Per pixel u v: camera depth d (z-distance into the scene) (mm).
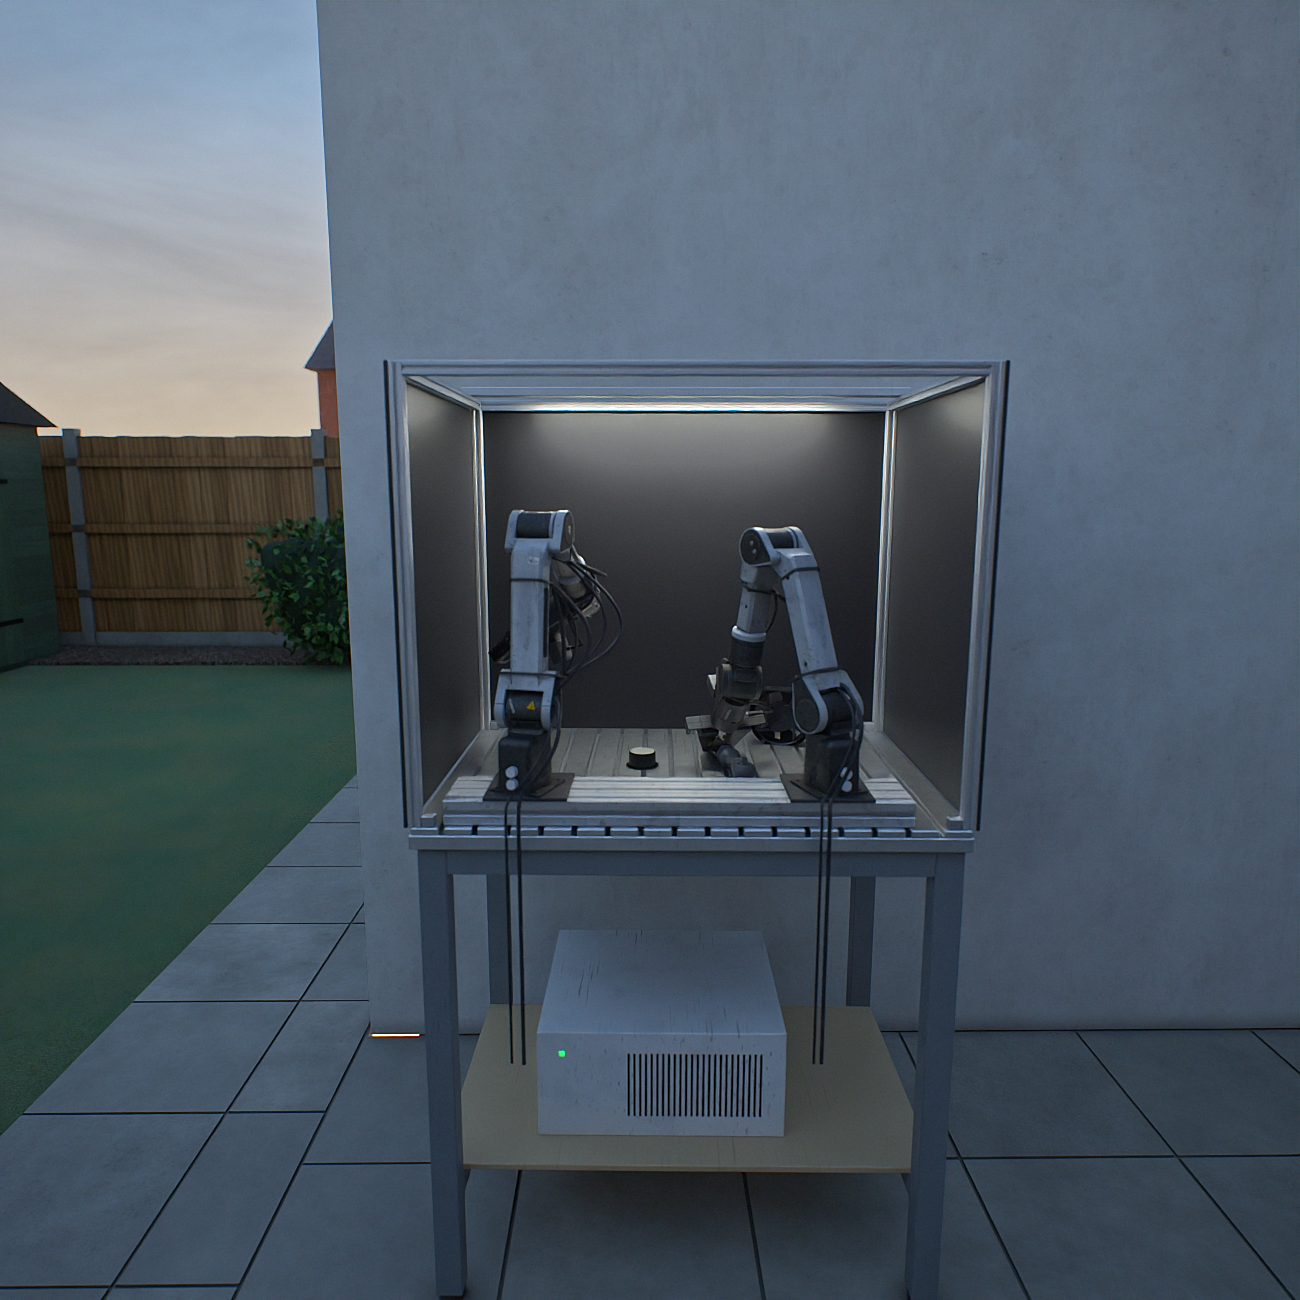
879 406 1852
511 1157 1566
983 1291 1576
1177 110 1986
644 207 2003
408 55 1946
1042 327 2057
